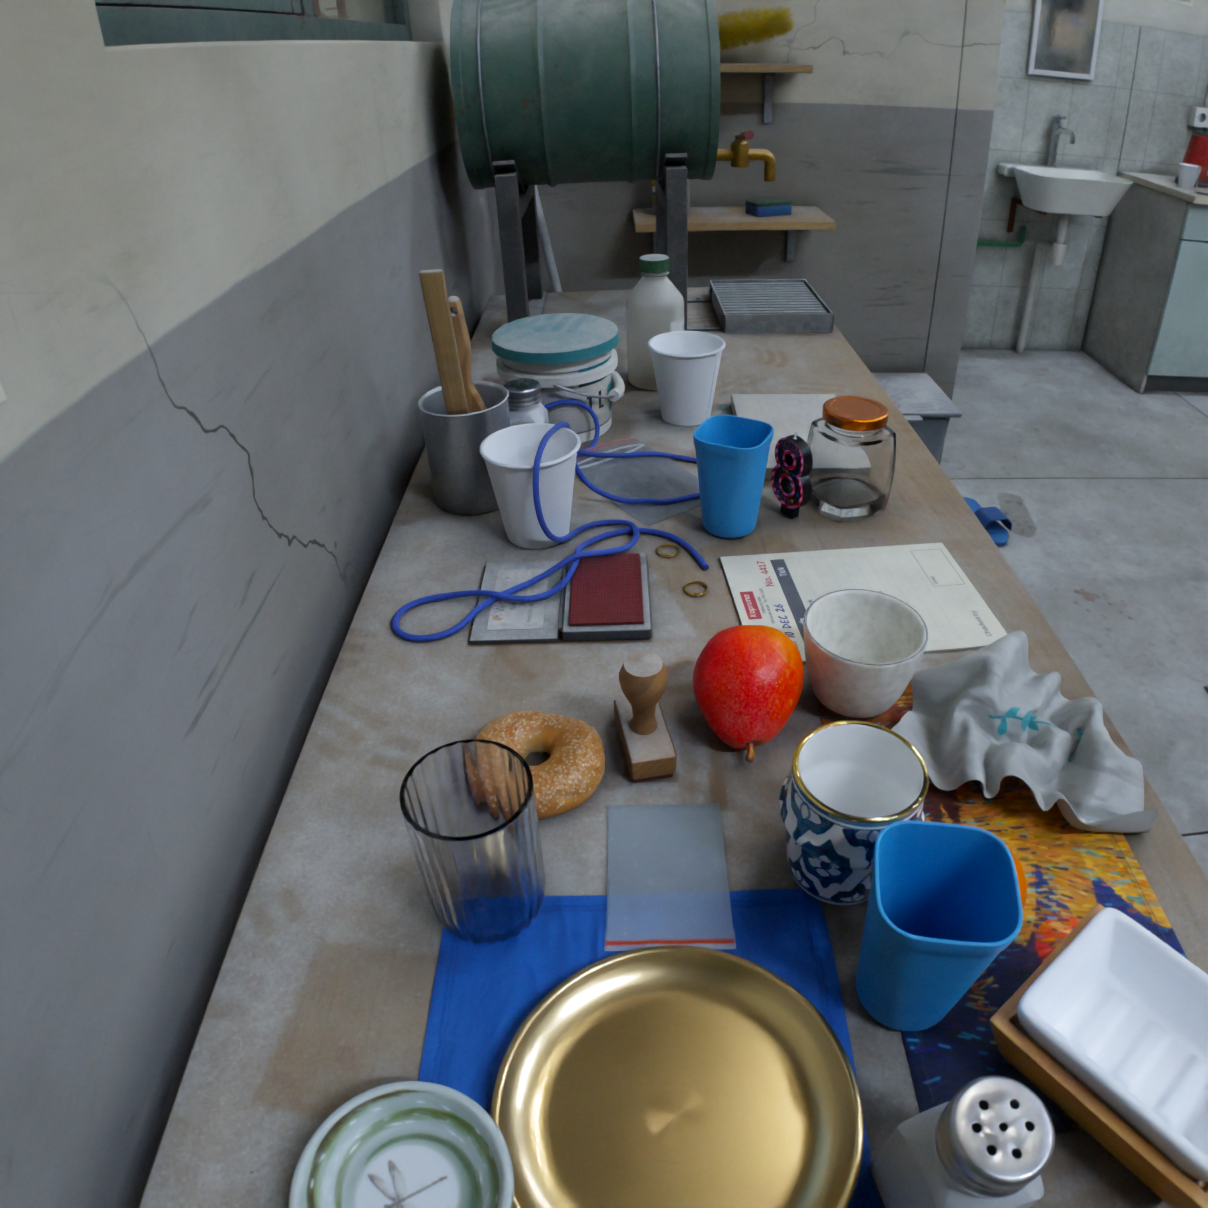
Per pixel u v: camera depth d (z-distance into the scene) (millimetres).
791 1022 384
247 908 457
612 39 990
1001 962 404
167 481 436
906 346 2152
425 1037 391
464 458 780
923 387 2081
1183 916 412
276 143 573
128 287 393
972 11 1659
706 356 907
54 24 315
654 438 942
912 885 386
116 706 382
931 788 505
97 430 370
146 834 401
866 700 528
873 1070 365
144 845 398
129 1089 361
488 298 1591
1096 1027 345
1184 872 436
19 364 313
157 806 413
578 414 919
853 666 510
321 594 673
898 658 563
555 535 755
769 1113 351
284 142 588
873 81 1768
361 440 788
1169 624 1938
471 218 1409
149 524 417
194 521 466
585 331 911
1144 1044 334
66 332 344
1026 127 3056
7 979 290
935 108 1795
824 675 533
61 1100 311
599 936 436
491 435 747
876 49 1725
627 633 641
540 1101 362
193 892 443
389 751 558
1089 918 380
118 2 438
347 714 590
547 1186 329
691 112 1032
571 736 527
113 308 380
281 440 595
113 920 365
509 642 648
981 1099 265
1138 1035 340
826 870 418
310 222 648
